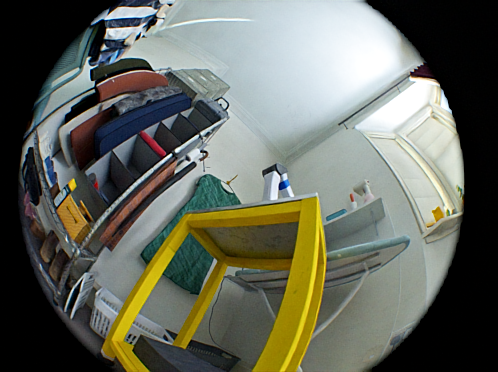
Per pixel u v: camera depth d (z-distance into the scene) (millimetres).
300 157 2468
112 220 547
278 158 2679
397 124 1205
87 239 342
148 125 784
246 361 496
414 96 695
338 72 1484
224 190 1478
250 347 610
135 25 183
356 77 1384
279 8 999
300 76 1785
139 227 906
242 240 554
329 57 1382
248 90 2205
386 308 261
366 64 1126
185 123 1043
